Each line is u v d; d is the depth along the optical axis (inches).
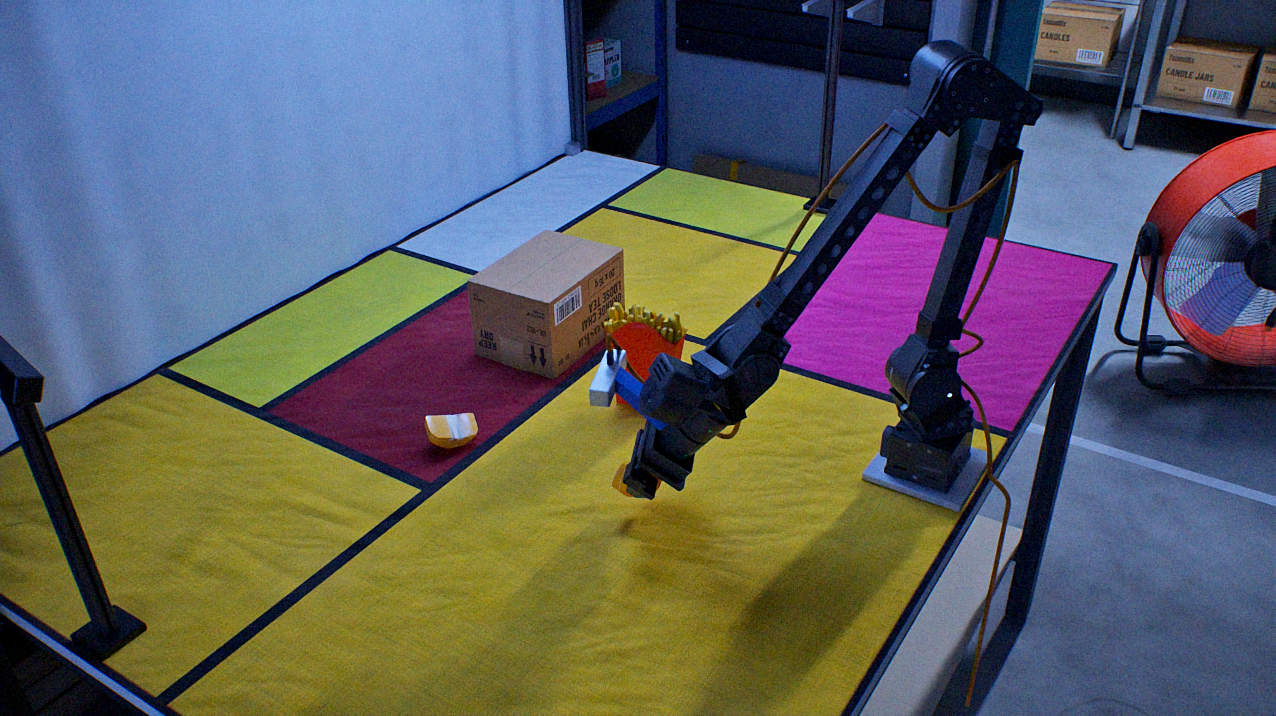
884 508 56.02
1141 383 127.35
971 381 66.14
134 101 63.40
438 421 60.68
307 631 49.49
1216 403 126.03
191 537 55.31
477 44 87.11
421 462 60.35
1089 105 217.06
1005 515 56.60
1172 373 131.75
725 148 126.19
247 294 74.38
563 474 59.11
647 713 45.04
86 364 65.50
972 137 114.70
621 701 45.61
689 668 47.08
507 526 55.48
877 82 111.94
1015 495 112.48
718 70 121.97
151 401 66.33
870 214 48.45
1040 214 172.54
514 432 62.62
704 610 50.05
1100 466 116.34
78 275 63.38
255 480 59.28
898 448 56.53
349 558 53.67
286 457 61.04
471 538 54.75
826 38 112.02
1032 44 106.98
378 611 50.48
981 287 51.80
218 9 66.49
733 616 49.68
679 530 54.91
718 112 124.49
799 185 120.54
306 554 54.00
